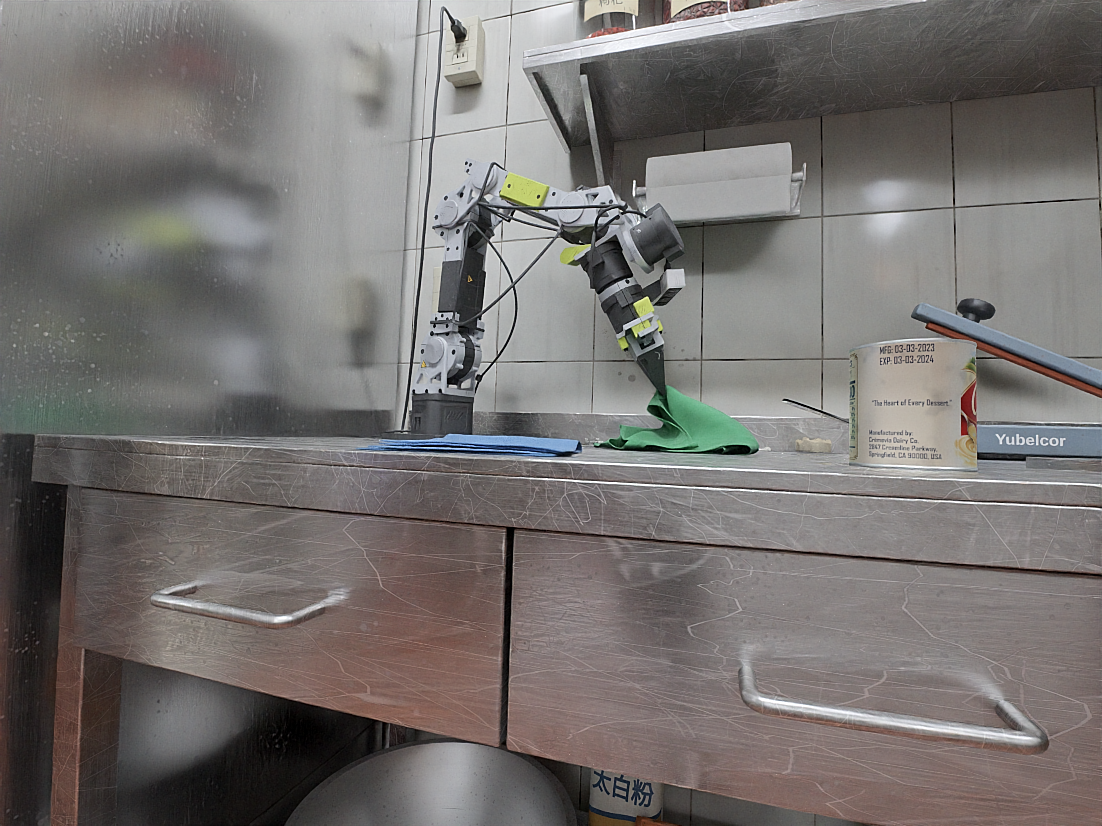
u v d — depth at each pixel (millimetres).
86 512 462
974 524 261
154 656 428
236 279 712
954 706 267
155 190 602
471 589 349
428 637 356
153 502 438
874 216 868
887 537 272
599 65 795
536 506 329
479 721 342
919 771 270
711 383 928
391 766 814
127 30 565
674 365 949
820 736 284
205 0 653
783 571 295
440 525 359
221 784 695
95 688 480
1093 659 251
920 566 276
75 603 460
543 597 335
